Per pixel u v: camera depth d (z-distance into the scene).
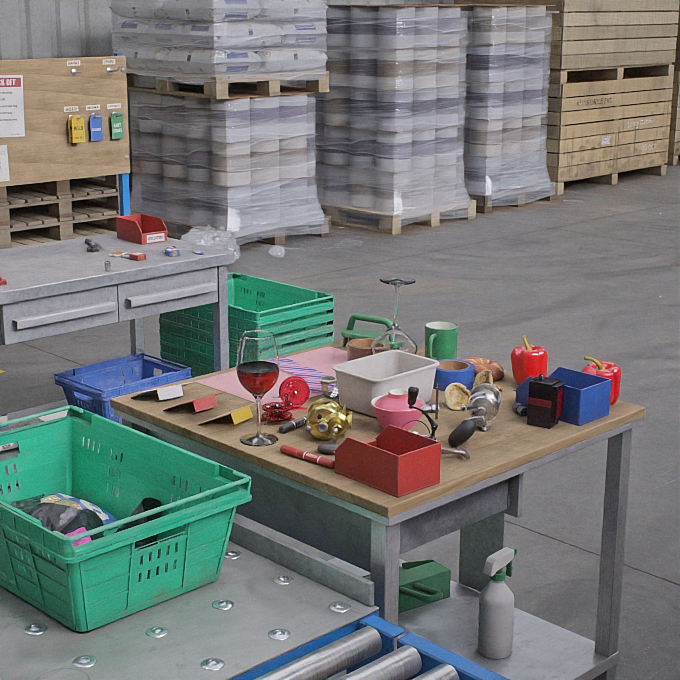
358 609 2.256
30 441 2.644
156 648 2.118
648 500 4.350
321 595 2.308
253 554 2.475
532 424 2.656
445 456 2.475
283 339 4.694
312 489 2.378
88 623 2.155
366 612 2.245
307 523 2.491
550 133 10.982
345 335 3.216
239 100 8.366
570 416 2.665
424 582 3.145
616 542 2.844
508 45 10.088
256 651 2.110
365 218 9.839
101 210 8.389
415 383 2.748
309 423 2.550
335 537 2.437
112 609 2.189
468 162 10.250
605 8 11.069
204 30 8.179
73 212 8.305
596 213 10.118
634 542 4.014
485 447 2.526
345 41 9.328
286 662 2.119
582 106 11.071
